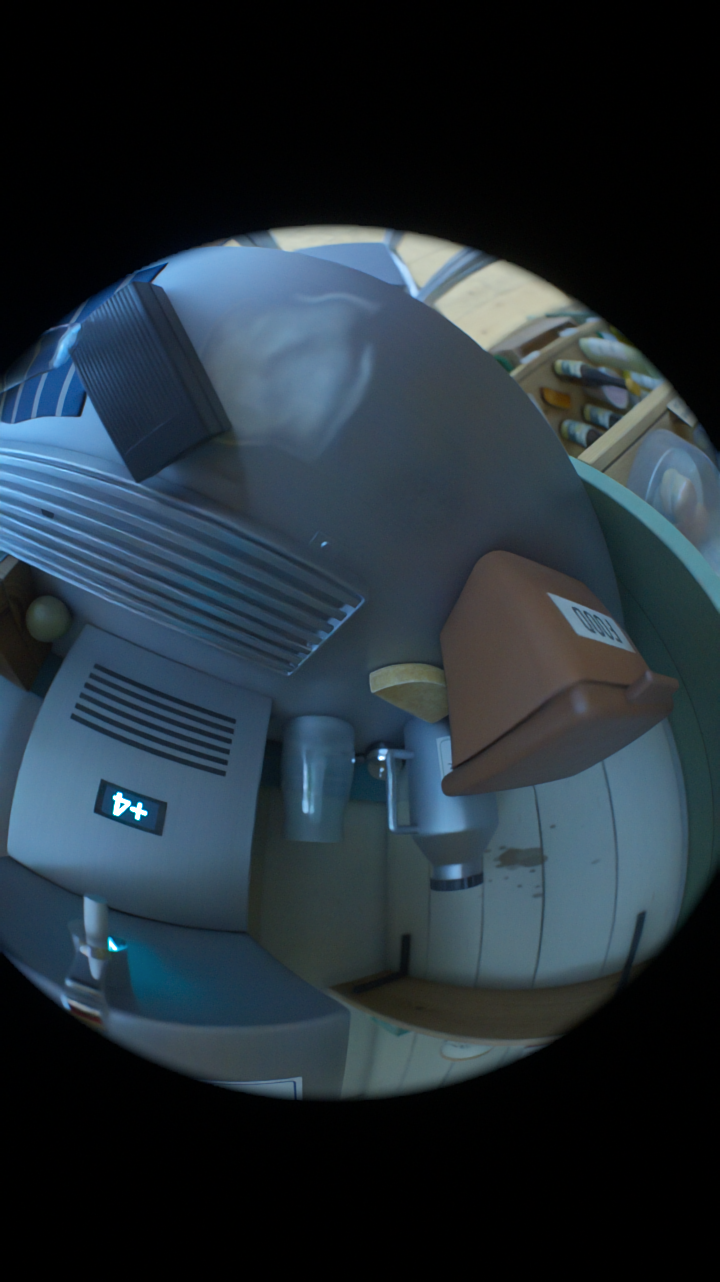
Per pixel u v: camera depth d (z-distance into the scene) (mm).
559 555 178
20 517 122
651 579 115
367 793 582
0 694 224
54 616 207
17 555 142
